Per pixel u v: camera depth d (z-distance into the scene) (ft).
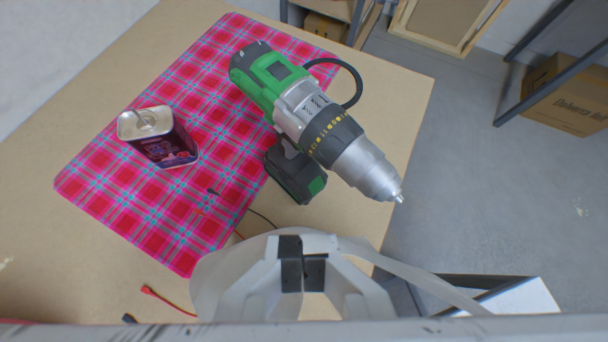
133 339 0.174
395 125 1.576
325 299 1.166
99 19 1.628
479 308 0.405
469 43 5.407
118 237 1.234
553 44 5.291
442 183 4.493
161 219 1.267
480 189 4.479
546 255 4.056
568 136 5.040
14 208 1.267
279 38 1.824
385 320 0.192
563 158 4.822
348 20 3.623
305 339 0.174
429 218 4.222
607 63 5.138
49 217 1.257
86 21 1.565
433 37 5.833
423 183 4.476
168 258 1.195
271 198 1.350
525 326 0.183
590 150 4.927
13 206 1.271
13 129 1.451
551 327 0.182
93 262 1.184
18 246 1.196
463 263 3.951
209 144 1.450
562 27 4.982
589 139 5.034
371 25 5.480
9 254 1.179
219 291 0.471
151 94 1.574
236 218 1.286
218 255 0.620
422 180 4.499
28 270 1.156
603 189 4.590
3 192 1.297
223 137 1.473
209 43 1.774
